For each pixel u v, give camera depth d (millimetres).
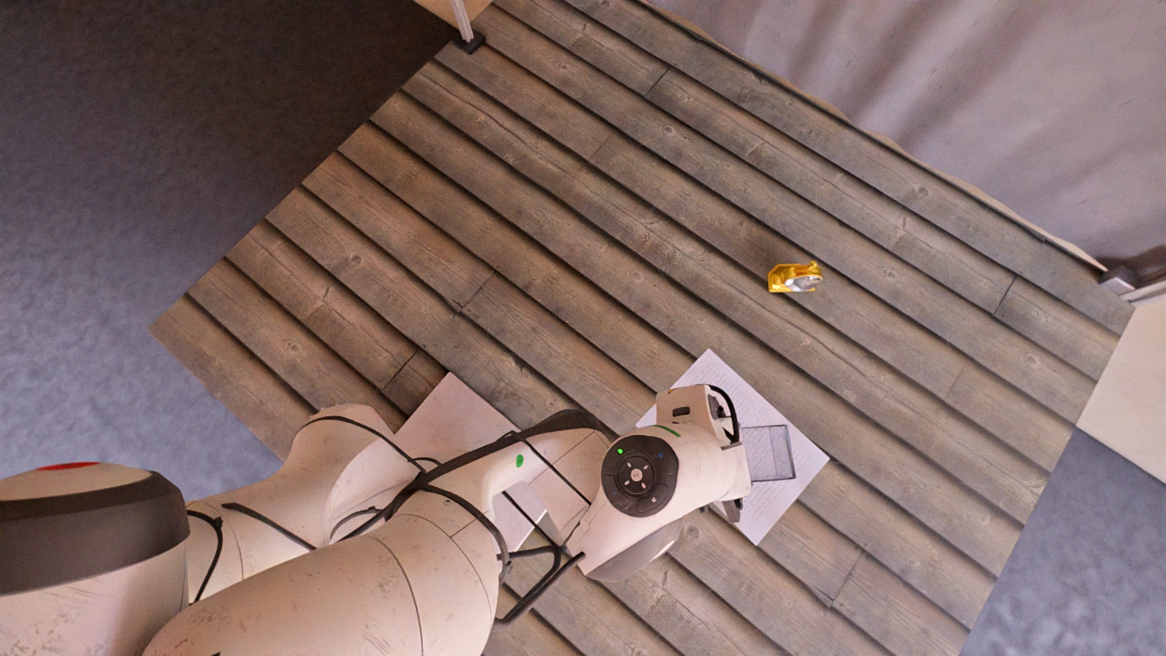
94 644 229
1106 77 770
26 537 220
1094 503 1588
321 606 250
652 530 454
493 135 1121
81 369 1776
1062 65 788
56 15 2241
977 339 969
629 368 966
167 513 267
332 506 473
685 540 878
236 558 374
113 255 1900
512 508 885
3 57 2179
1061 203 962
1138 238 922
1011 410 930
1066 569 1537
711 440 517
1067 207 961
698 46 1179
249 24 2205
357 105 2072
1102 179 882
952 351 963
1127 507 1583
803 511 887
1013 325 975
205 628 227
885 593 849
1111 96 785
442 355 980
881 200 1057
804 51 1062
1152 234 901
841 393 945
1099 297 988
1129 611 1502
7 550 216
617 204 1066
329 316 1008
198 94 2103
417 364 976
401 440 922
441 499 359
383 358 981
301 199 1084
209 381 975
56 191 1984
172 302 1842
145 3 2250
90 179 1997
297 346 991
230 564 369
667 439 435
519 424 940
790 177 1076
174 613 266
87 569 229
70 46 2189
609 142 1110
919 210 1048
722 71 1158
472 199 1076
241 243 1057
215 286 1031
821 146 1096
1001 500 886
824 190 1066
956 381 947
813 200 1060
